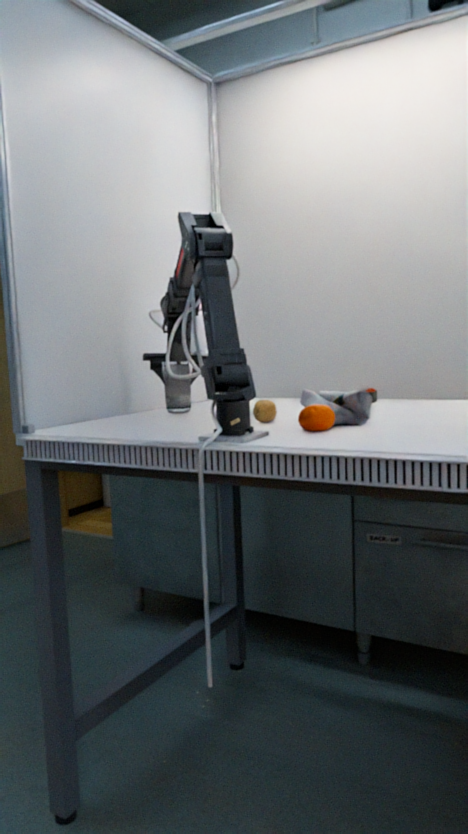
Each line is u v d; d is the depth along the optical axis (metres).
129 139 1.688
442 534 1.897
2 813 1.512
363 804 1.496
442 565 1.907
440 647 1.937
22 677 2.142
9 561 3.342
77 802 1.487
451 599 1.904
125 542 2.553
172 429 1.349
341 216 1.849
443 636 1.928
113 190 1.639
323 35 2.656
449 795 1.514
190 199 1.931
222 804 1.514
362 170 1.805
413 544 1.946
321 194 1.871
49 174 1.455
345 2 2.591
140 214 1.732
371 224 1.809
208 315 1.195
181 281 1.401
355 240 1.836
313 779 1.588
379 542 2.001
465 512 1.855
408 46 1.709
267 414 1.394
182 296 1.447
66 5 1.489
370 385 1.861
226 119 1.994
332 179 1.850
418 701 1.910
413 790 1.536
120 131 1.657
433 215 1.724
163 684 2.063
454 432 1.154
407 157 1.741
